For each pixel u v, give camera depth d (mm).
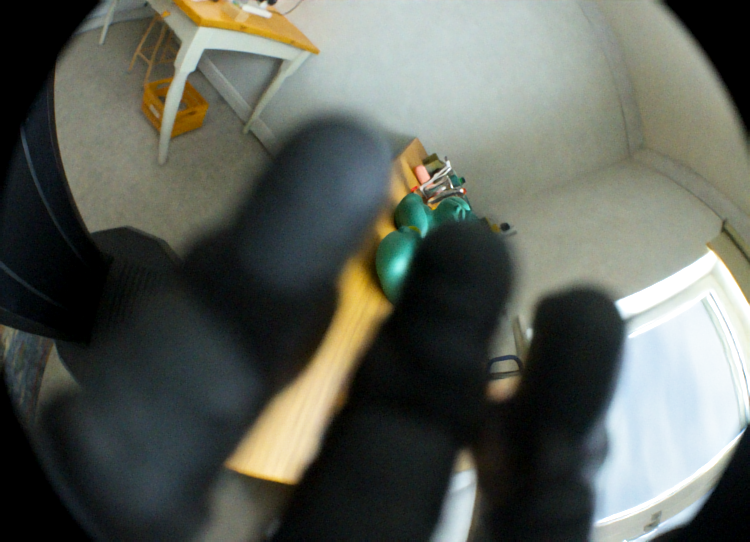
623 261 389
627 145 475
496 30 408
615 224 472
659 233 284
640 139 364
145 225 459
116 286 242
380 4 419
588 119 531
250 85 788
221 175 811
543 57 418
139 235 321
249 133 1005
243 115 935
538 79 521
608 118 453
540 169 856
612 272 410
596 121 511
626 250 393
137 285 302
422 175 445
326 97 853
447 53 581
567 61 365
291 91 832
